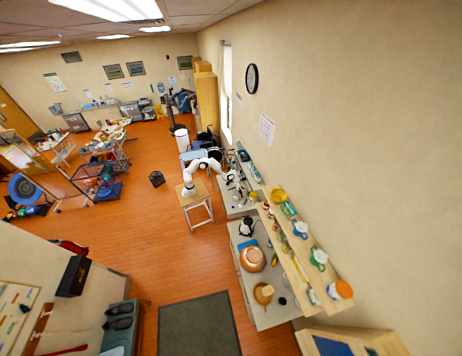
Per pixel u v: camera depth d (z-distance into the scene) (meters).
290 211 1.153
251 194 1.983
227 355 1.563
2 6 0.661
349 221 0.764
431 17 0.366
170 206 3.109
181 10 1.282
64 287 1.125
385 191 0.573
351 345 0.705
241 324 1.756
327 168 0.856
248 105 1.848
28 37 1.738
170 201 3.201
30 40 2.044
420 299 0.500
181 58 5.393
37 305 0.966
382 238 0.610
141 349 1.615
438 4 0.350
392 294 0.594
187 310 1.877
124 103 5.693
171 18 1.682
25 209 2.851
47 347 0.960
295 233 1.073
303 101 0.937
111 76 5.241
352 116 0.652
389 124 0.520
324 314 1.072
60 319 1.092
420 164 0.455
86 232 2.724
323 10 0.662
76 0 0.718
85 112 5.361
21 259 0.938
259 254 1.448
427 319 0.486
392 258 0.580
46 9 0.803
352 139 0.674
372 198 0.629
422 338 0.505
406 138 0.479
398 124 0.493
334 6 0.610
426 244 0.468
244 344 1.624
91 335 1.319
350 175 0.718
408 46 0.424
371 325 0.707
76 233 2.712
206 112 3.633
